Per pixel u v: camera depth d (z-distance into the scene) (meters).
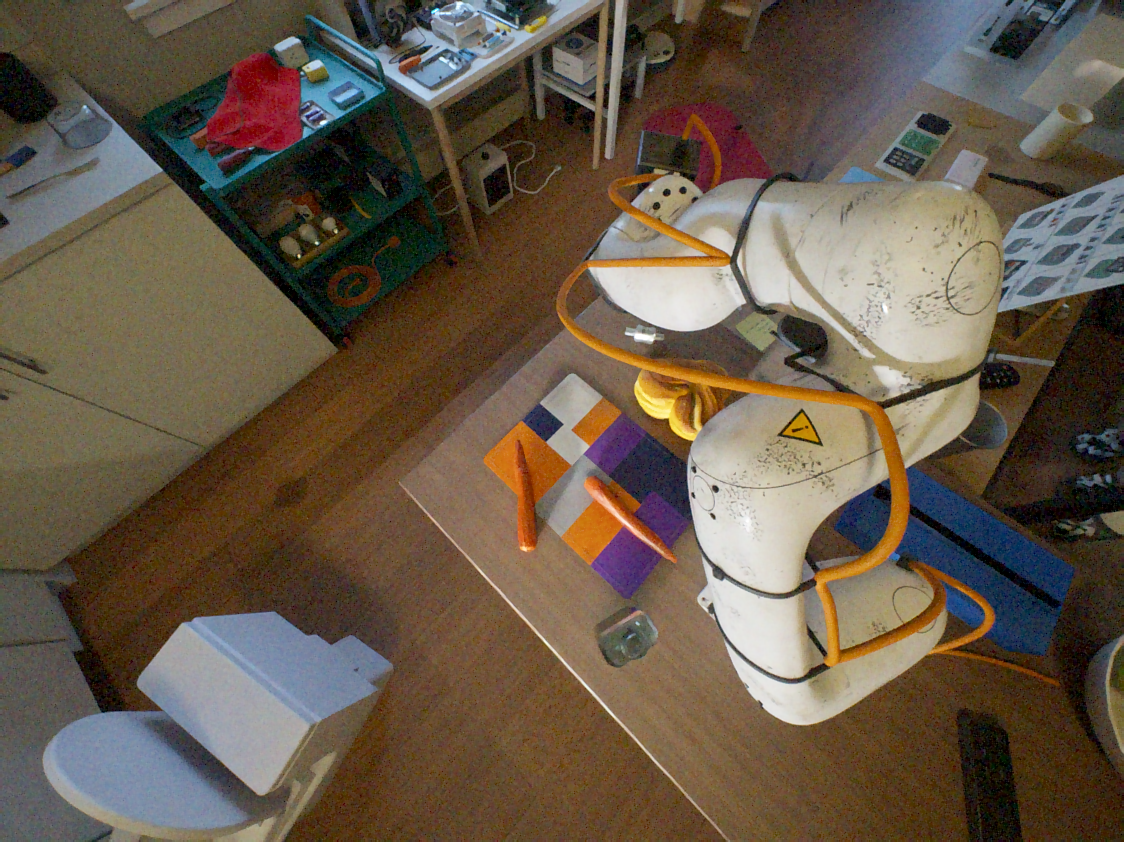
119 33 1.198
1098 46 1.069
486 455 0.663
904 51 2.586
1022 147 1.098
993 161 1.089
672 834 1.168
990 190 1.048
